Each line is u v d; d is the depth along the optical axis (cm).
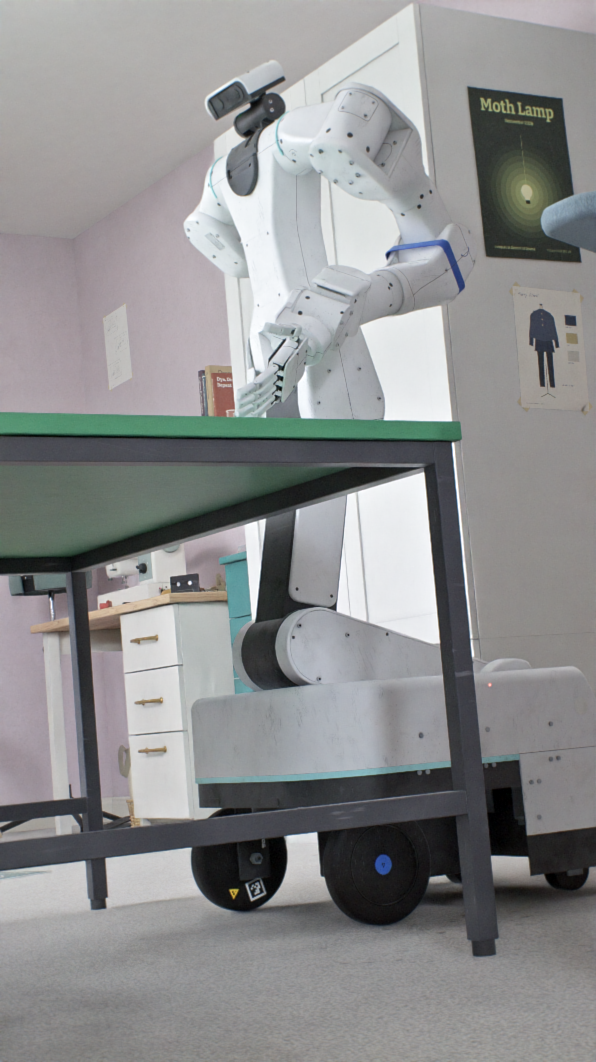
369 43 429.7
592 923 251.4
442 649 232.8
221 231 318.3
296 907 307.3
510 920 262.9
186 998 212.4
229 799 289.8
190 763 528.5
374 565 432.4
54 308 714.6
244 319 486.0
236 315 488.2
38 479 238.7
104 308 698.5
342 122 282.8
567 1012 181.1
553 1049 162.3
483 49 423.2
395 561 424.5
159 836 205.7
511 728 283.1
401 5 514.3
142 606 545.8
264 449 220.3
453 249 294.8
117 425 209.2
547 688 288.1
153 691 545.0
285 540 292.9
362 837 268.1
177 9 503.8
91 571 658.1
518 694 284.9
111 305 692.9
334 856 265.1
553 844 284.3
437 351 407.2
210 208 316.9
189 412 637.9
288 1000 204.2
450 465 234.6
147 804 549.7
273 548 296.0
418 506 416.0
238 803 287.1
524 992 195.9
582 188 433.8
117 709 693.5
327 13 515.6
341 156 282.2
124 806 685.8
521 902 285.8
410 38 414.8
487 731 280.3
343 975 220.5
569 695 290.2
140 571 585.4
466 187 414.5
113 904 341.7
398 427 230.0
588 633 415.1
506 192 420.2
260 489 267.2
